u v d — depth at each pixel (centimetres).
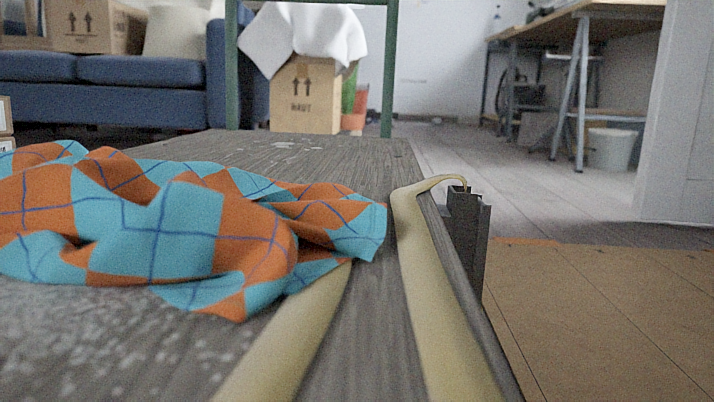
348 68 244.1
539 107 359.1
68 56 212.1
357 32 204.2
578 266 103.2
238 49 212.3
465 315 24.4
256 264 25.9
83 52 214.1
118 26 217.0
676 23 128.4
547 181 204.5
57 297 24.4
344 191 39.5
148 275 24.3
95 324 21.9
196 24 221.0
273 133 107.4
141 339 20.8
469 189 55.6
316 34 204.2
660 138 134.7
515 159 268.0
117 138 282.7
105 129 326.8
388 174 63.0
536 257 107.7
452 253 33.6
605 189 192.4
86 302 23.9
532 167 241.6
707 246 122.6
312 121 214.3
